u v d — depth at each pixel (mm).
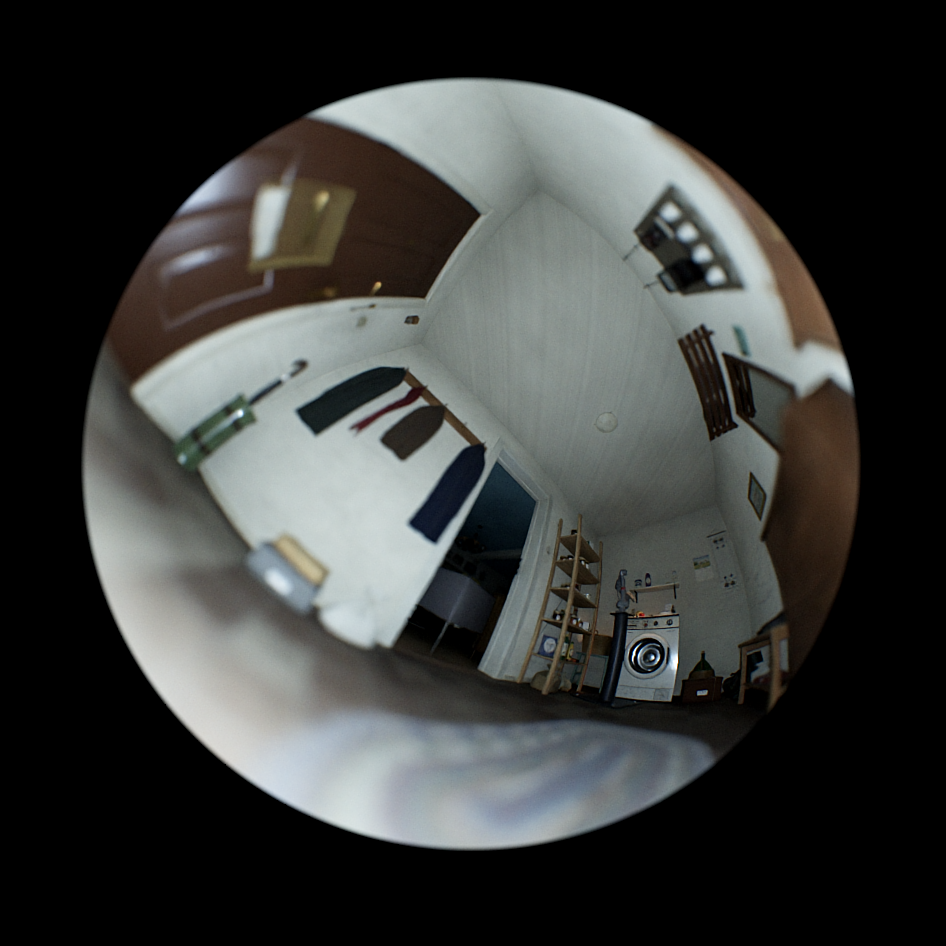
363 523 978
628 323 1046
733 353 356
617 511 2323
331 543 825
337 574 775
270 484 716
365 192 239
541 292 1207
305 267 404
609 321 1118
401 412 1453
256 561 415
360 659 437
